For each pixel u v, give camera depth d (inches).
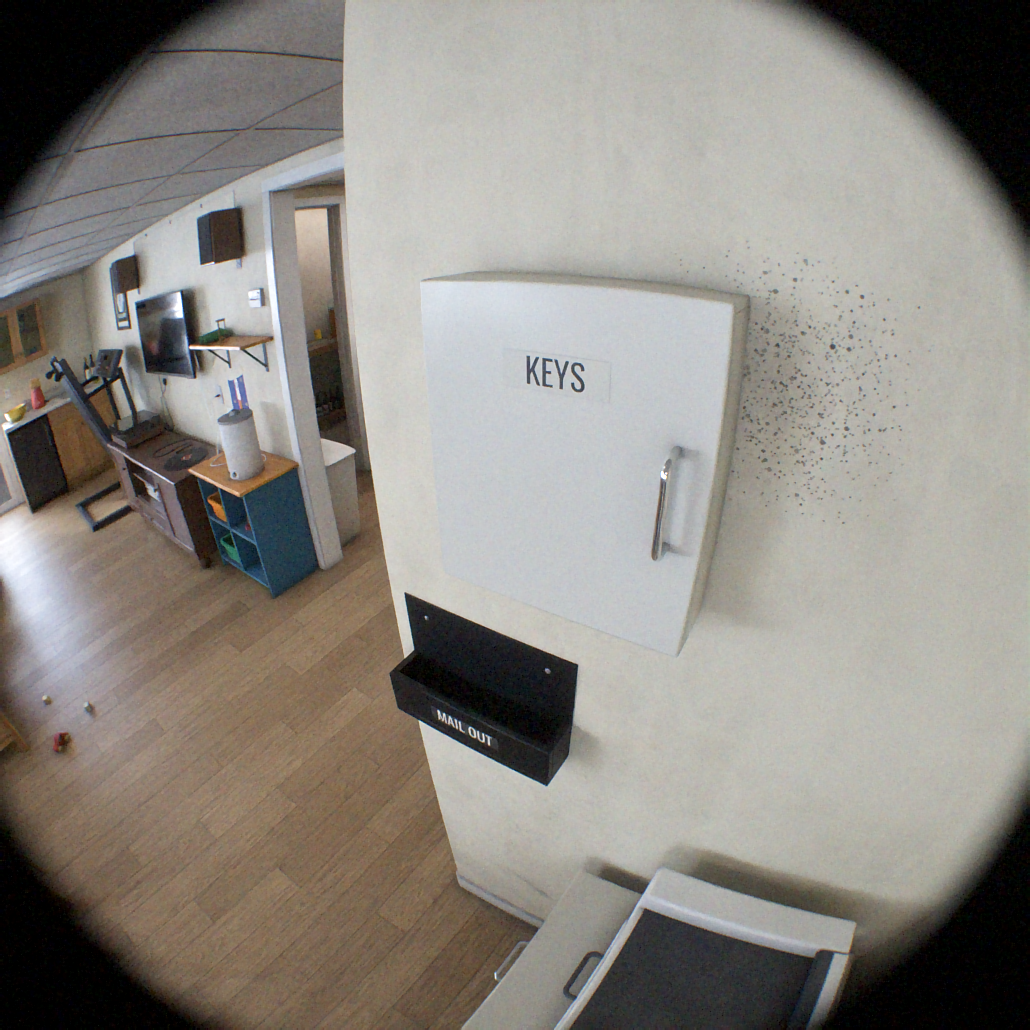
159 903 45.05
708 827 25.49
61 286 142.30
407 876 55.62
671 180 13.39
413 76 15.51
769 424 15.38
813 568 16.46
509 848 40.83
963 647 13.67
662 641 17.59
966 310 9.92
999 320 9.29
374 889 53.55
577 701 26.36
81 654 85.29
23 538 127.53
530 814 35.30
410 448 24.78
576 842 33.97
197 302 101.53
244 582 110.16
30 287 123.38
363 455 155.51
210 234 76.61
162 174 54.15
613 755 26.86
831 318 12.74
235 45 22.15
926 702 15.31
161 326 108.76
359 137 18.17
